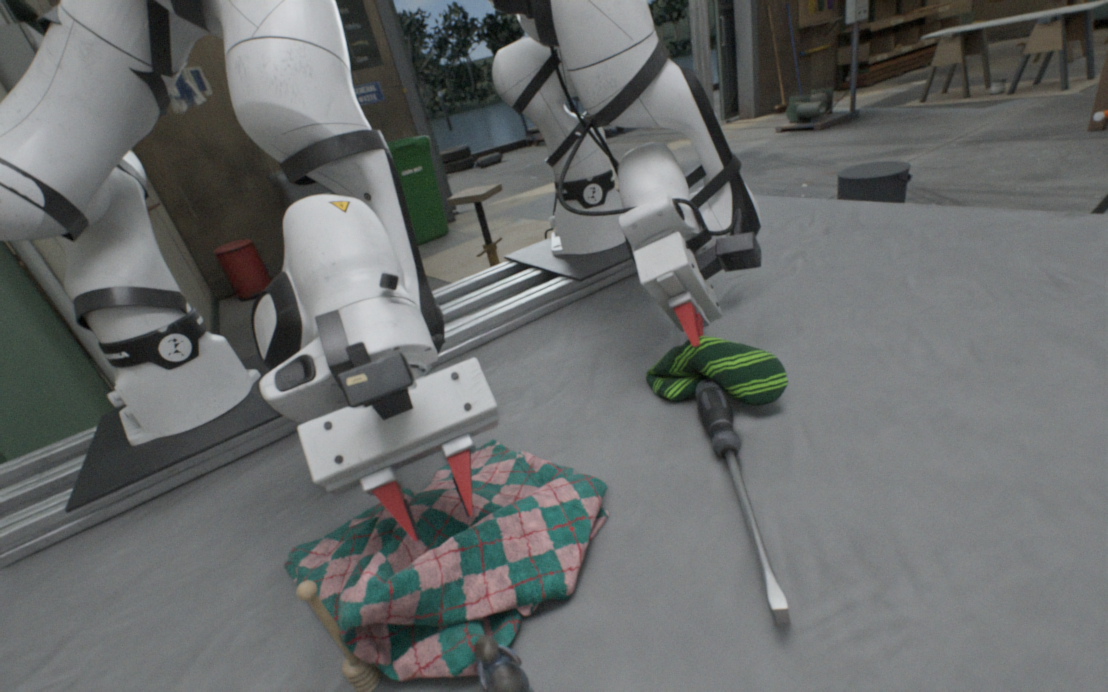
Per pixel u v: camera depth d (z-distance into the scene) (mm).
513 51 904
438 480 539
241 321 3852
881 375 580
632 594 408
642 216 581
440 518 444
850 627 352
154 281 681
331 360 376
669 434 569
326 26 492
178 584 527
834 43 7628
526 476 517
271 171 4454
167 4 508
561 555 422
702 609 385
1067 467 425
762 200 1267
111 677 444
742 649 354
